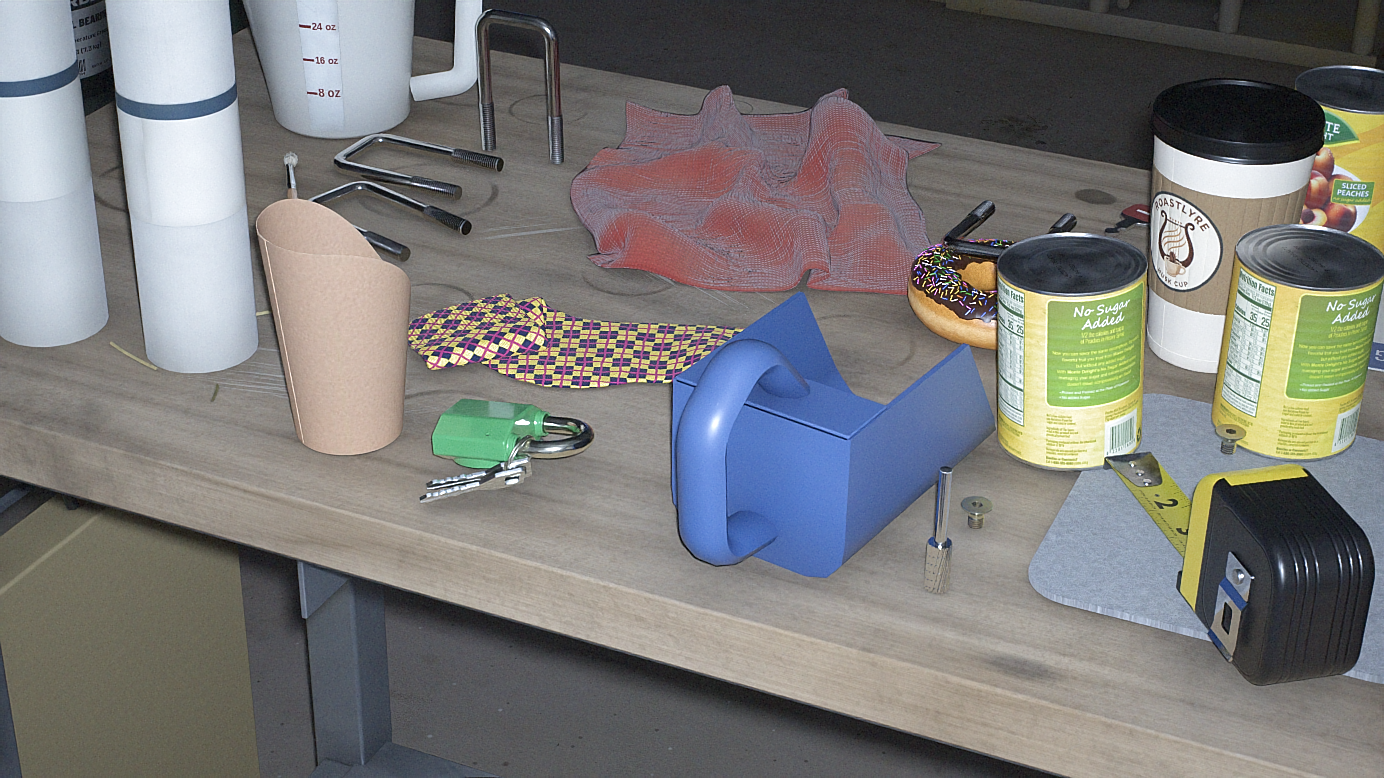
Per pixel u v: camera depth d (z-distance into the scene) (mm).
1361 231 1387
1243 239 1182
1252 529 988
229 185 1217
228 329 1252
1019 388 1164
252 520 1165
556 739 2352
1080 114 3859
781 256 1380
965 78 3996
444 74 1560
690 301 1342
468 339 1265
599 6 4292
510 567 1104
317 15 1489
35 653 1701
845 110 1468
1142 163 3681
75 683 1757
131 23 1159
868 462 1063
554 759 2324
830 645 1043
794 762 2325
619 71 4001
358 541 1140
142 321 1266
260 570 2617
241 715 2002
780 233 1382
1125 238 1427
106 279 1356
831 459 1051
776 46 4121
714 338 1285
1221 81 1266
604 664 2468
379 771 1959
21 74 1203
